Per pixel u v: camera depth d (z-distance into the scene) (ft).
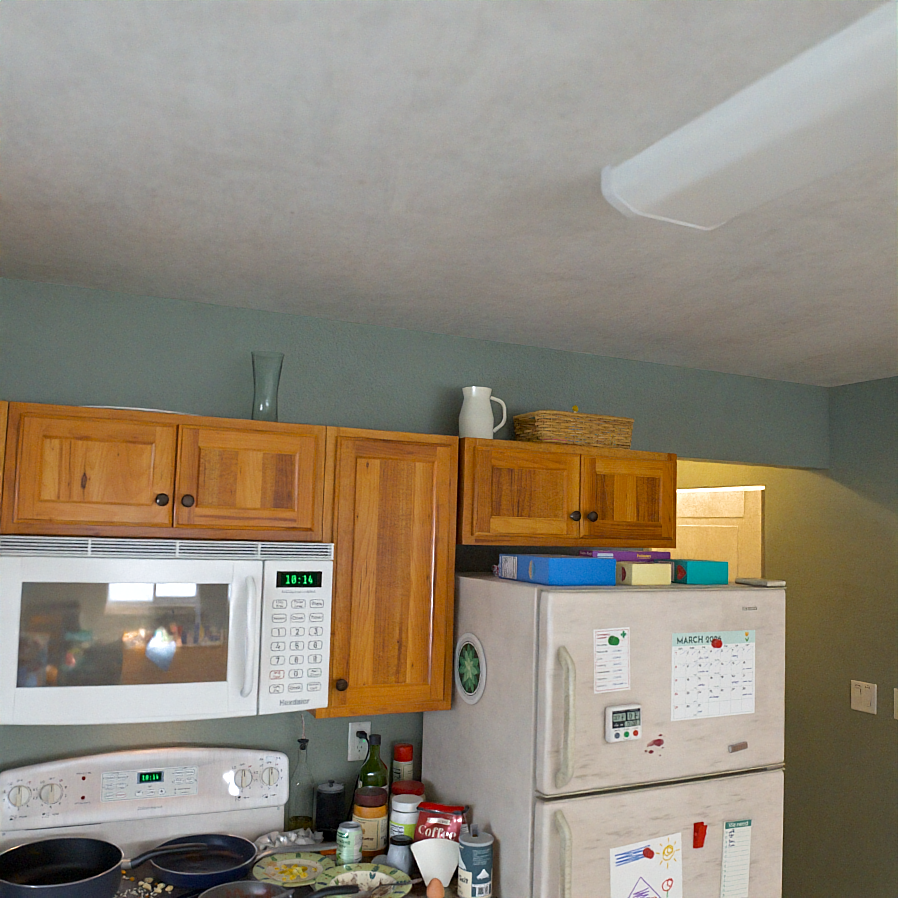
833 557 11.092
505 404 9.196
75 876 6.584
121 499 6.511
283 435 7.059
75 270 6.947
